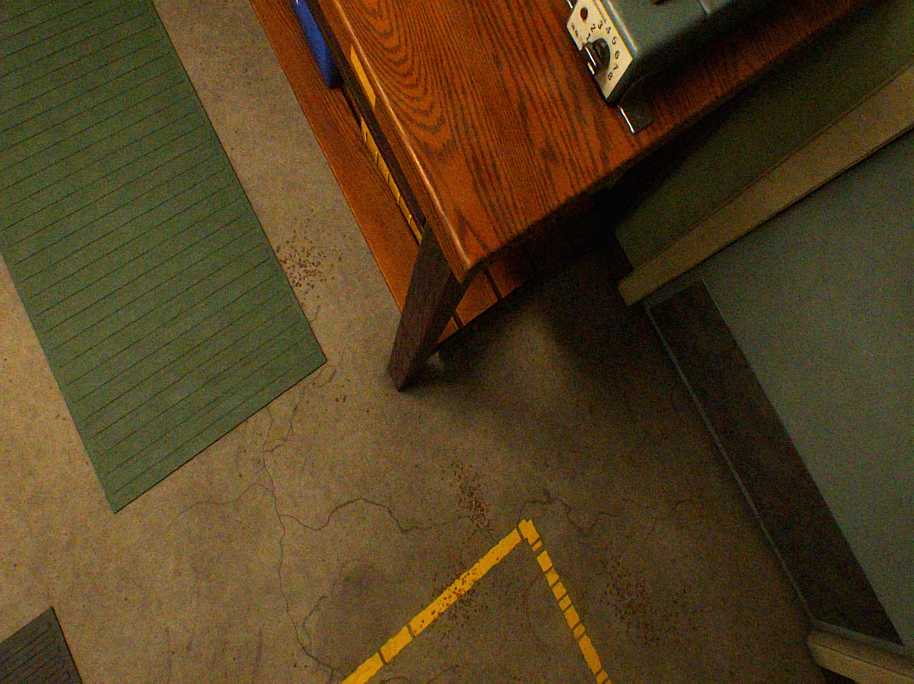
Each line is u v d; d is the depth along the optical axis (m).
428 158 0.421
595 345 1.412
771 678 1.323
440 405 1.297
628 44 0.411
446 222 0.415
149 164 1.270
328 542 1.185
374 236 1.152
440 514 1.245
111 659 1.062
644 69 0.436
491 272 1.190
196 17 1.375
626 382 1.408
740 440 1.320
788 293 1.026
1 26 1.268
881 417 0.959
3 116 1.227
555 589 1.262
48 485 1.101
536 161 0.441
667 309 1.364
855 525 1.112
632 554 1.317
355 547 1.194
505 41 0.459
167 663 1.080
